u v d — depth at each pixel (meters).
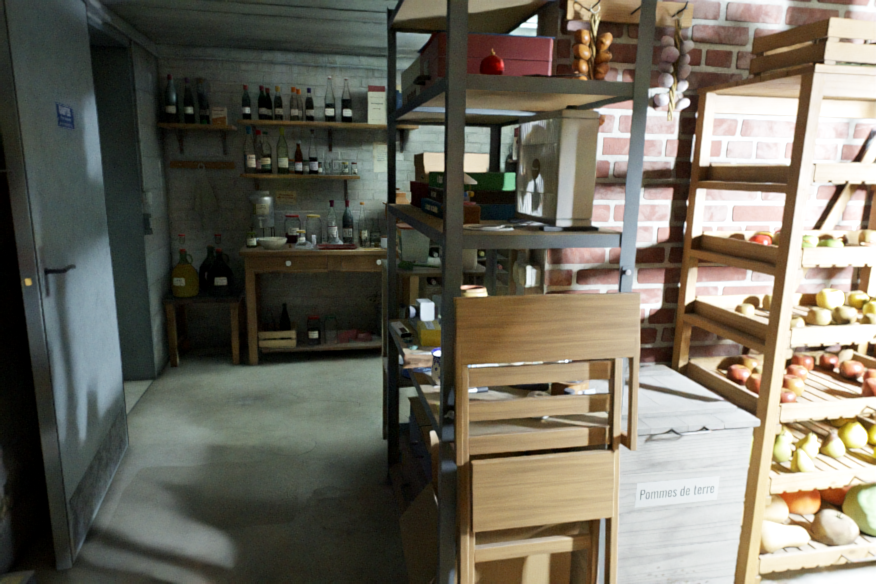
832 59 1.589
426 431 2.171
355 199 4.597
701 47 2.027
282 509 2.452
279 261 4.090
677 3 1.946
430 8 2.023
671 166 2.093
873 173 1.667
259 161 4.304
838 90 1.592
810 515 2.194
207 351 4.499
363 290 4.750
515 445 1.417
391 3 2.989
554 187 1.448
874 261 1.728
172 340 4.100
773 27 2.064
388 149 2.400
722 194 2.152
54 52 2.131
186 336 4.468
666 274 2.173
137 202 3.658
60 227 2.104
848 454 2.078
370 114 4.282
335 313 4.745
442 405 1.418
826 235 2.200
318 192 4.530
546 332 1.352
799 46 1.854
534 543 1.497
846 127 2.194
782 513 2.086
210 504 2.480
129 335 3.806
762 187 1.752
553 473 1.415
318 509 2.457
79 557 2.140
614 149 2.037
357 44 3.990
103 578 2.034
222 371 4.071
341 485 2.644
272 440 3.064
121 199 3.637
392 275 2.507
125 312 3.773
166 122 4.230
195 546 2.209
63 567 2.065
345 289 4.719
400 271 2.580
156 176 4.053
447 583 1.516
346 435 3.135
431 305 2.332
